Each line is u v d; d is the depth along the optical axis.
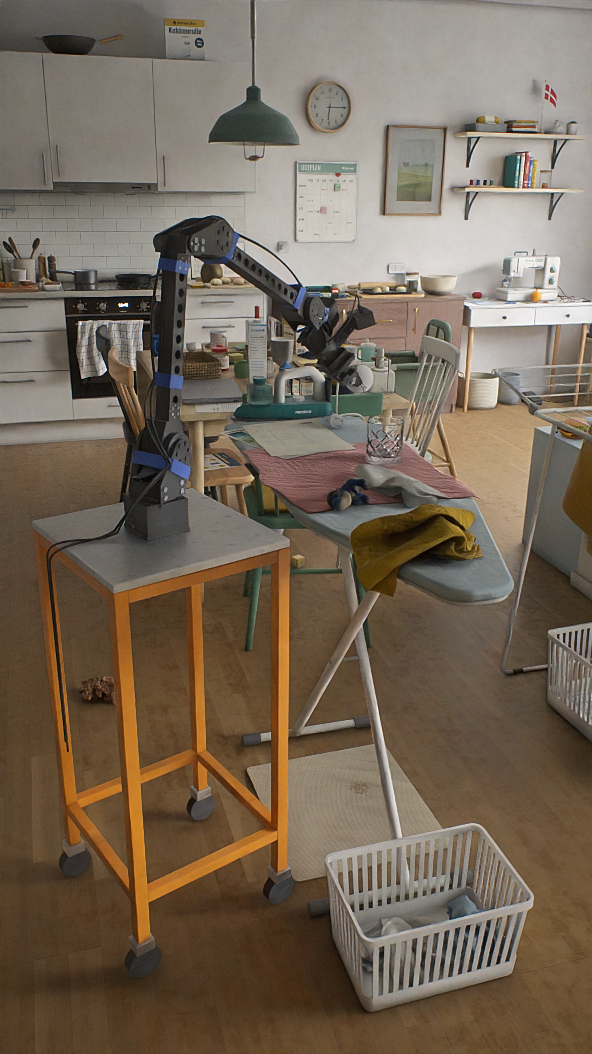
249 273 1.727
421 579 1.422
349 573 2.131
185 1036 1.621
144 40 5.205
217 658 2.925
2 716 2.592
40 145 4.954
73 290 5.047
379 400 2.671
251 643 2.971
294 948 1.811
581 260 6.500
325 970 1.761
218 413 3.027
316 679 2.806
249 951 1.803
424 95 5.767
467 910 1.751
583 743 2.496
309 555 3.755
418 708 2.655
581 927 1.871
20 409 5.186
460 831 1.869
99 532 1.643
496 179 6.103
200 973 1.751
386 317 5.783
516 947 1.719
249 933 1.847
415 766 2.388
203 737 2.094
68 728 1.859
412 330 5.866
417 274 6.062
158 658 2.920
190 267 5.728
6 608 3.254
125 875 1.722
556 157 6.133
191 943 1.820
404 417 3.802
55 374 5.172
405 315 5.815
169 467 1.576
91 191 5.088
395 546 1.513
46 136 4.946
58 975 1.743
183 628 3.121
